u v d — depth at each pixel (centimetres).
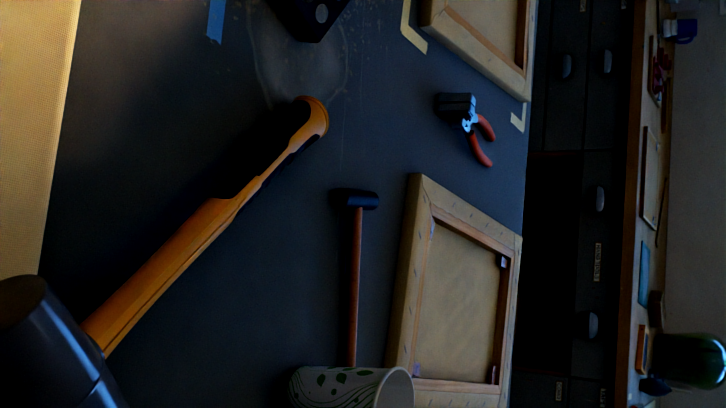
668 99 257.0
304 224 71.6
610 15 237.8
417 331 89.3
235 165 62.7
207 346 60.0
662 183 259.7
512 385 231.7
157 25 55.0
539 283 291.6
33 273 46.1
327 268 75.2
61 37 47.7
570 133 237.4
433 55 96.4
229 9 61.9
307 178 72.0
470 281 107.2
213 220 54.9
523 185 128.5
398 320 86.1
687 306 262.4
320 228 74.0
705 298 259.8
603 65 232.9
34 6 45.9
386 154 85.7
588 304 224.0
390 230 86.7
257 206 65.3
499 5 116.9
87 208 49.7
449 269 101.0
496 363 115.0
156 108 55.0
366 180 81.8
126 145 52.5
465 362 105.8
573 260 286.2
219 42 60.8
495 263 116.4
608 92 233.3
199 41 58.8
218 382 61.2
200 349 59.3
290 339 69.8
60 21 47.6
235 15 62.5
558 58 244.6
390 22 86.2
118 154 51.9
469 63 106.2
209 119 59.9
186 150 57.7
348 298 77.0
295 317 70.5
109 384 43.7
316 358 73.6
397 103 87.9
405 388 69.2
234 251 62.7
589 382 219.5
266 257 66.5
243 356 63.9
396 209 88.0
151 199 54.6
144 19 53.9
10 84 44.6
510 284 118.1
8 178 44.6
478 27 109.4
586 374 220.4
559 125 239.9
